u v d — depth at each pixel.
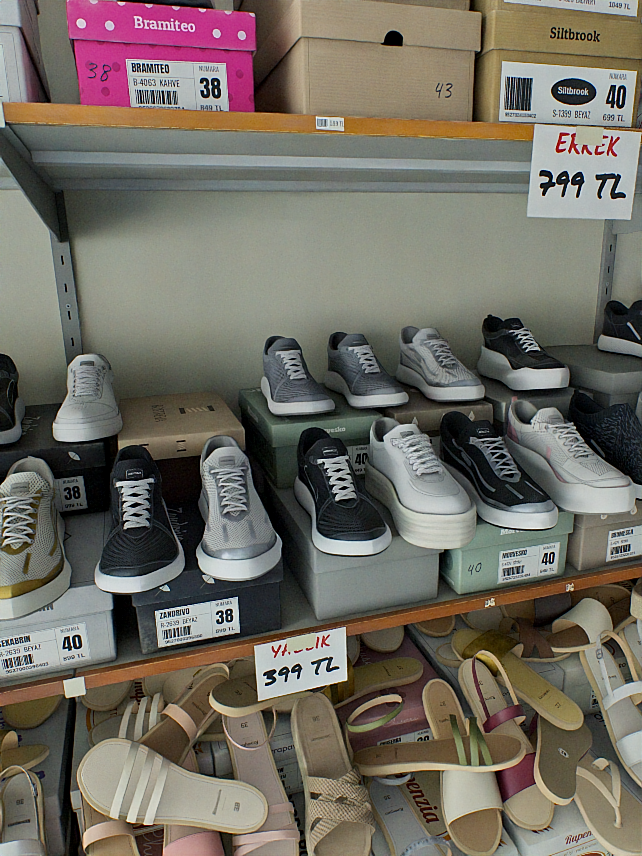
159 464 0.937
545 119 0.751
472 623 1.229
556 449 0.932
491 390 1.181
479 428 0.940
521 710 0.978
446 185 1.150
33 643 0.724
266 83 0.814
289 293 1.310
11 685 0.713
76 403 0.924
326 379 1.212
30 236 1.144
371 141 0.711
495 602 0.880
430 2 0.702
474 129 0.700
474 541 0.865
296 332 1.336
